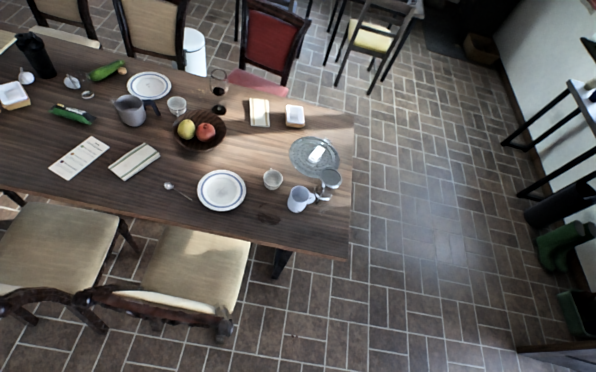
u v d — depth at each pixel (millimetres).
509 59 3744
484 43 4026
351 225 2222
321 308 1870
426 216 2412
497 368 1906
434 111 3141
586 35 2789
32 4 1831
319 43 3329
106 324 1588
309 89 2896
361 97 3001
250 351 1668
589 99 2326
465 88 3497
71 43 1536
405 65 3472
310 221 1302
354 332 1838
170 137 1370
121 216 1898
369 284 2017
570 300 2174
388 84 3210
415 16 2575
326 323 1831
